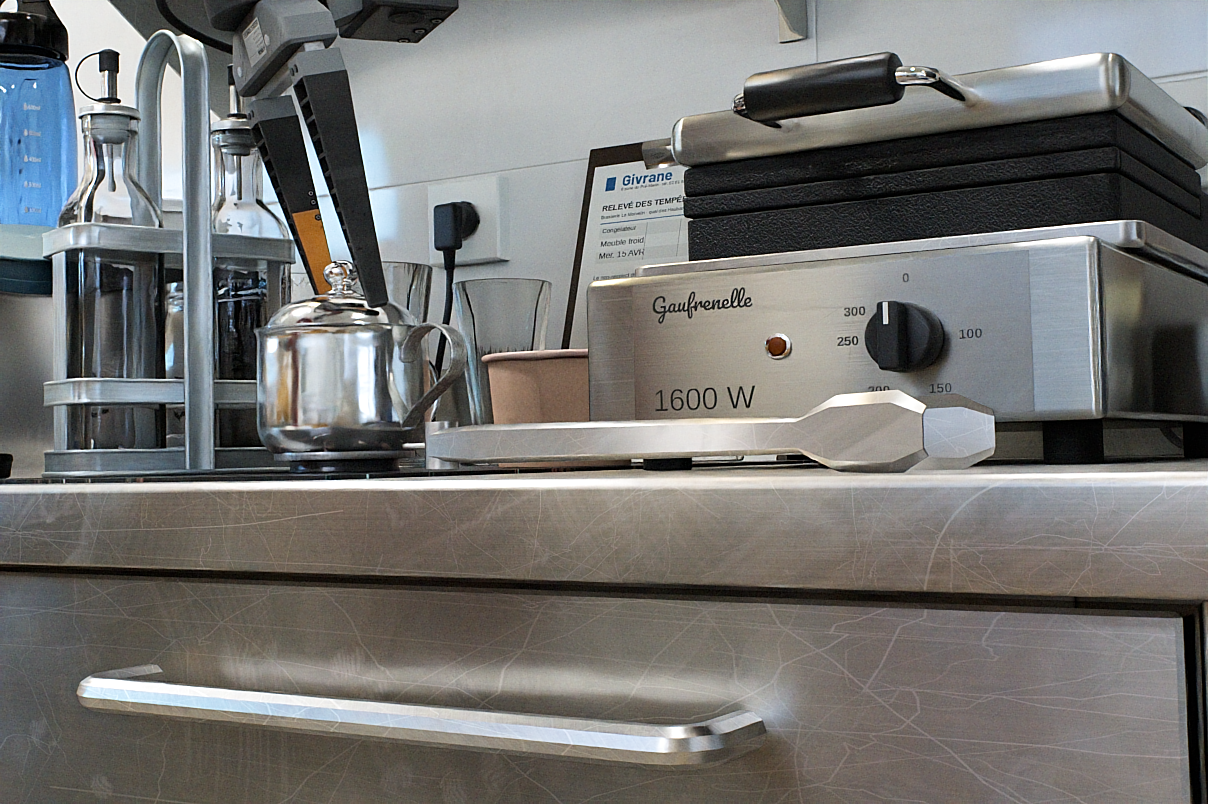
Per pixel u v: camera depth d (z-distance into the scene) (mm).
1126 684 477
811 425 549
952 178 782
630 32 1400
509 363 905
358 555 617
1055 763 488
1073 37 1187
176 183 1709
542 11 1453
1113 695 479
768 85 745
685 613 560
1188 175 881
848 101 728
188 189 838
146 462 817
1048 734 489
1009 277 677
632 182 1376
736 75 1342
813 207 823
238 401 851
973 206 776
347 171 752
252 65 793
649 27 1390
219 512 659
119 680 656
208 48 1598
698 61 1362
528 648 596
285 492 639
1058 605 497
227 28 803
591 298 793
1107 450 1138
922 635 512
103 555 697
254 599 674
